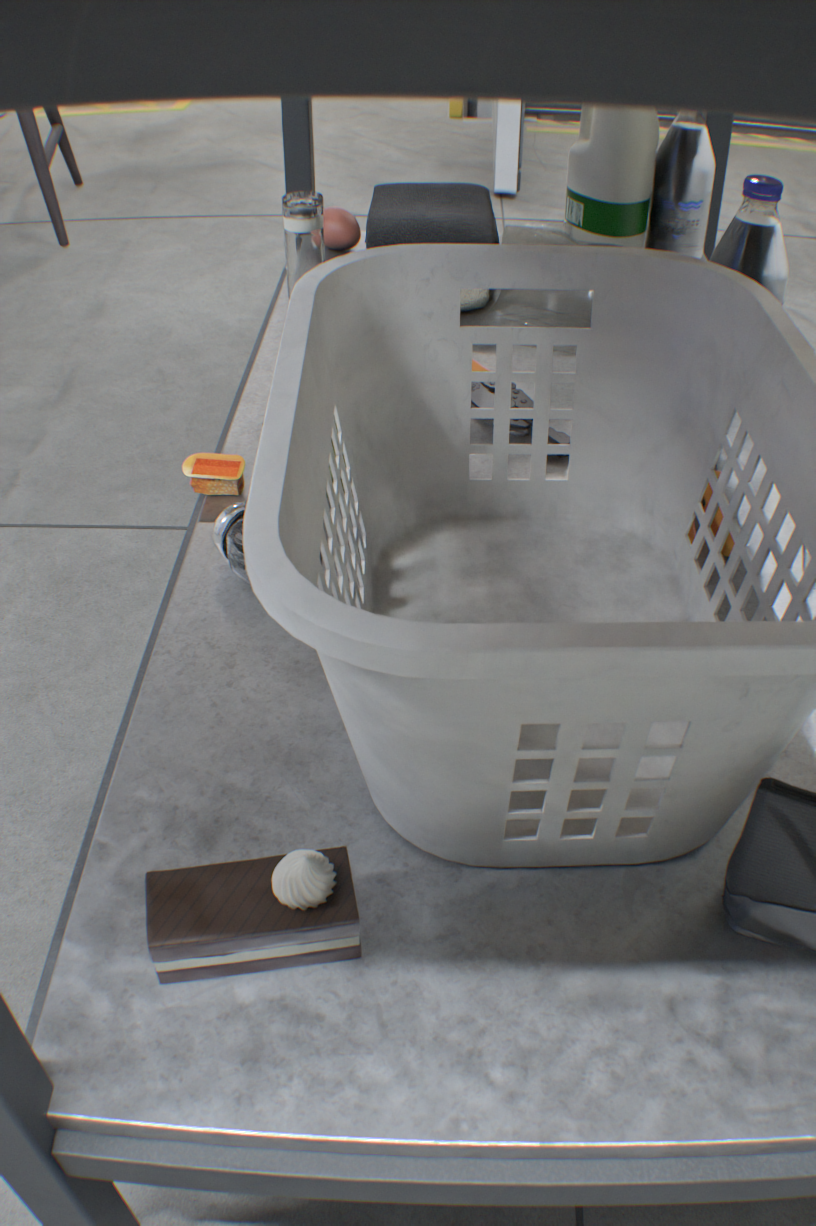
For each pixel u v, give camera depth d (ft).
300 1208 2.465
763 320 2.432
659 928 2.012
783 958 1.953
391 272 2.679
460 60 0.586
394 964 1.949
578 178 4.388
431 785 1.891
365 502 2.806
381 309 2.707
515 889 2.085
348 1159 1.706
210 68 0.591
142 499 4.892
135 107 11.056
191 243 7.526
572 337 2.797
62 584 4.392
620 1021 1.856
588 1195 1.705
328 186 8.578
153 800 2.246
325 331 2.522
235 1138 1.687
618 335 2.794
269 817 2.218
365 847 2.162
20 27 0.571
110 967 1.923
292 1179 1.687
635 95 0.595
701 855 2.149
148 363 5.988
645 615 2.728
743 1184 1.679
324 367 2.442
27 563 4.504
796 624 1.536
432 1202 1.738
